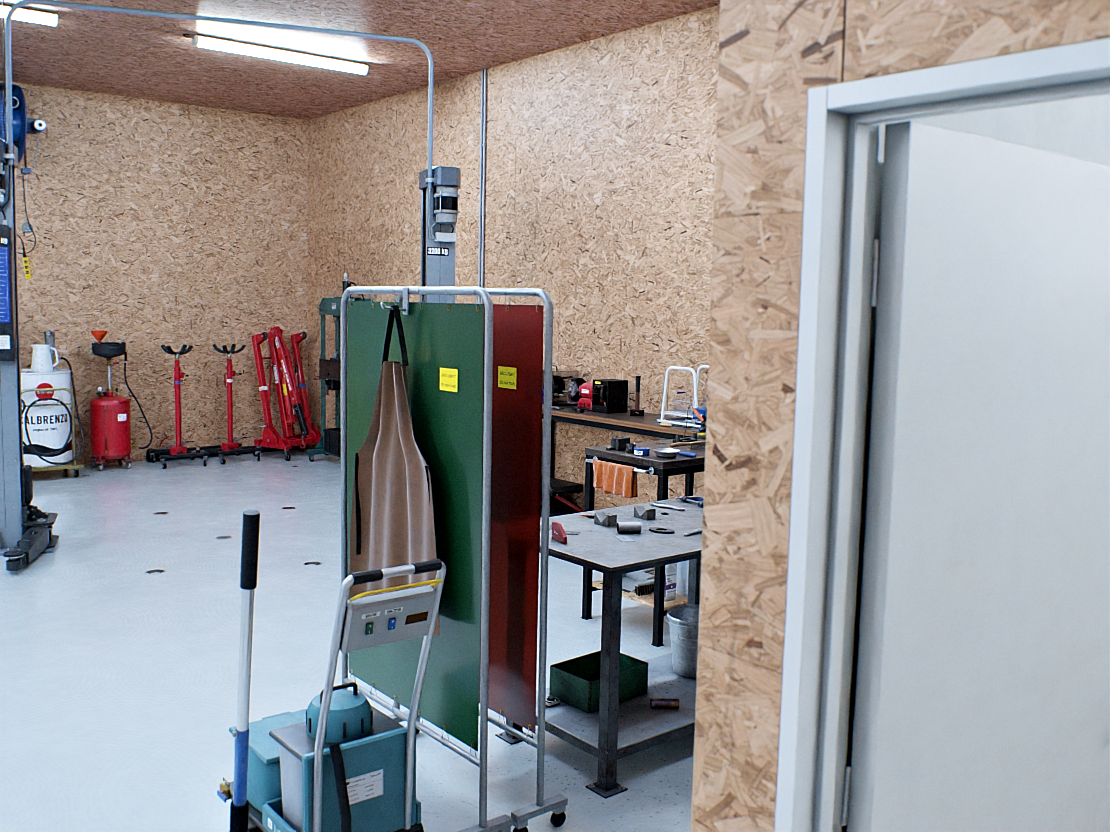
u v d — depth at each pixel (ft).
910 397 4.582
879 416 4.595
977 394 4.922
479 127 29.513
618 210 25.155
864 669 4.718
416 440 11.203
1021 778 5.583
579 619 18.657
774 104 4.462
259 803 10.315
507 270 28.797
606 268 25.598
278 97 33.710
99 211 33.634
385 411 11.209
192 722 13.716
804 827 4.638
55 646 16.511
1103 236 5.567
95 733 13.266
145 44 26.708
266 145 37.064
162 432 35.643
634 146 24.608
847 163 4.372
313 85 31.716
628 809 11.627
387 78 30.547
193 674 15.471
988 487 5.065
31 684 14.863
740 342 4.680
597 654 14.190
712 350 4.815
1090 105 6.271
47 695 14.474
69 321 33.363
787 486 4.512
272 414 38.186
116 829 10.873
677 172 23.556
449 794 11.895
